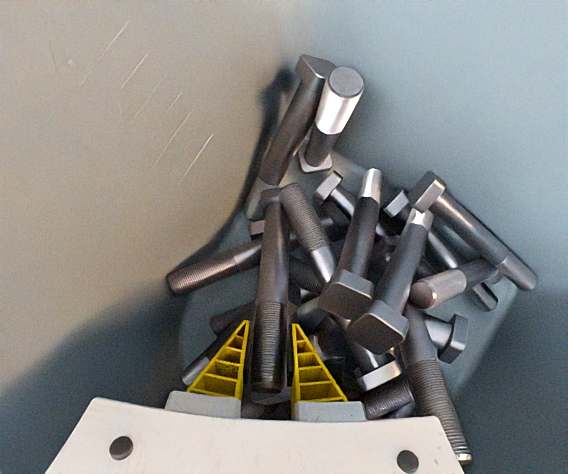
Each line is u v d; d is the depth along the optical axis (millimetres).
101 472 60
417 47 116
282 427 78
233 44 116
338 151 253
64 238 92
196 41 96
